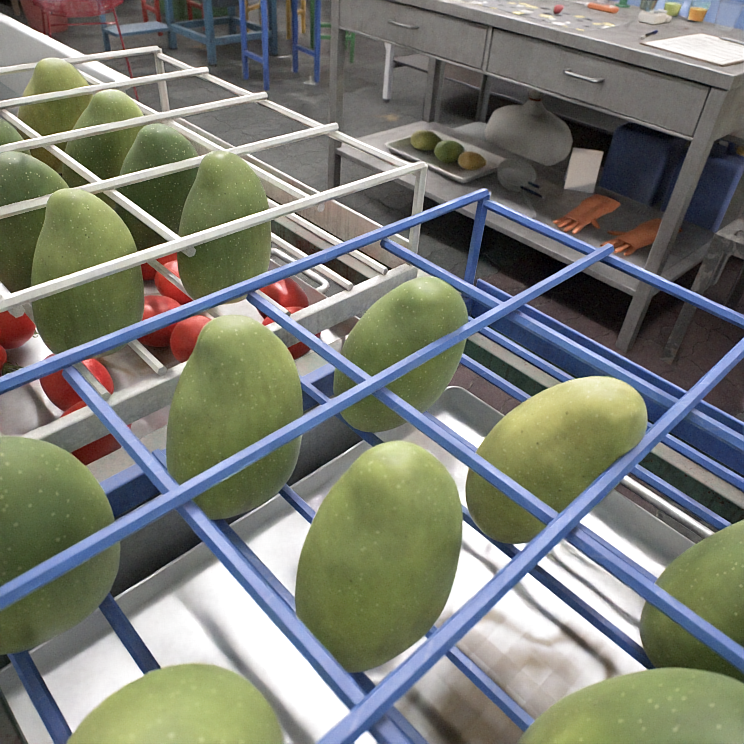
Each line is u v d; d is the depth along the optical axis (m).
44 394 0.652
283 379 0.326
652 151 2.332
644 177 2.393
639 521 0.557
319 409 0.305
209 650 0.459
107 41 4.129
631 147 2.377
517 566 0.245
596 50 1.620
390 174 0.531
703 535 0.548
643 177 2.396
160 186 0.527
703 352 1.957
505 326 0.566
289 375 0.330
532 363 0.506
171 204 0.541
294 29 3.863
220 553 0.251
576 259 1.946
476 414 0.659
